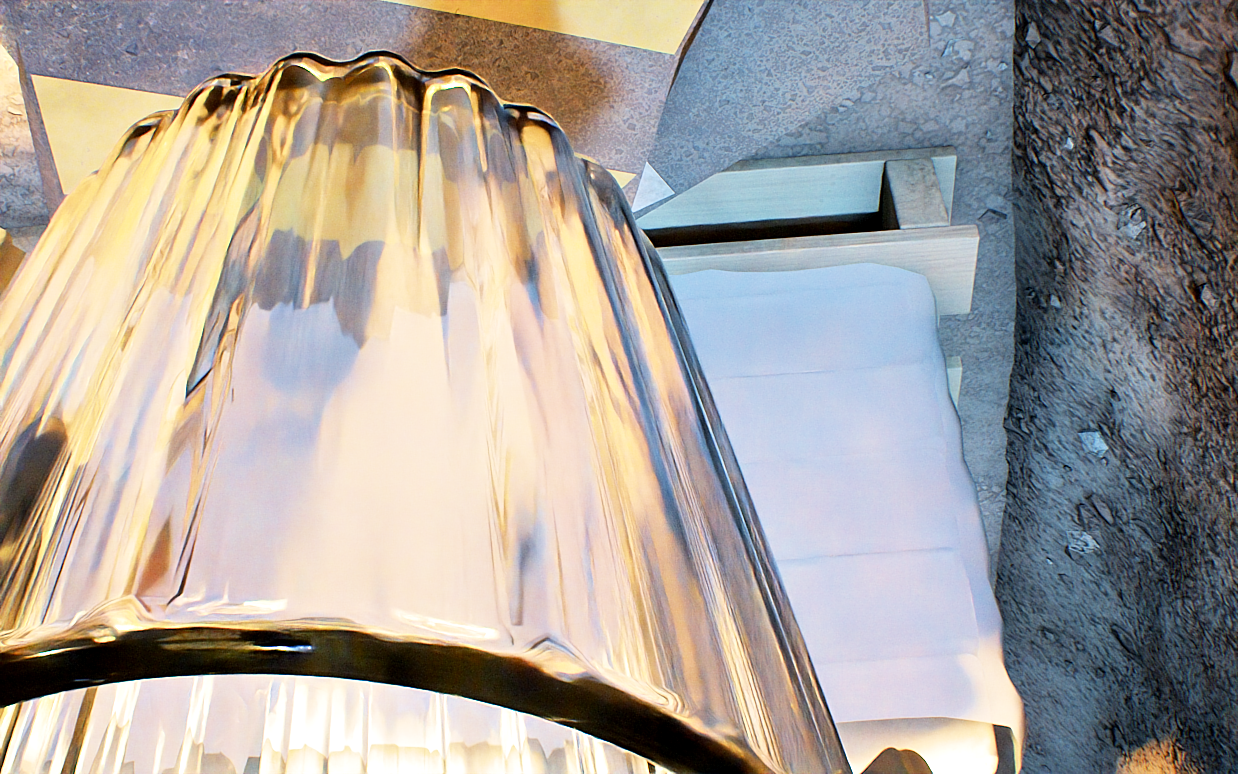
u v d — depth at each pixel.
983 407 1.654
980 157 1.387
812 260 1.321
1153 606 1.615
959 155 1.386
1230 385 1.279
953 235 1.300
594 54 0.943
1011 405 1.643
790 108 1.097
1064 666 1.879
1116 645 1.756
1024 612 1.885
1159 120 1.176
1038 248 1.437
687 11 0.916
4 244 0.082
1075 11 1.189
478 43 0.938
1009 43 1.289
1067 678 1.887
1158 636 1.640
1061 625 1.835
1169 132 1.177
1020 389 1.611
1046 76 1.269
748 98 1.091
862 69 1.069
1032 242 1.440
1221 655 1.511
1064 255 1.401
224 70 0.954
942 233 1.303
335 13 0.921
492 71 0.954
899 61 1.063
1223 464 1.346
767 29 1.045
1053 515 1.697
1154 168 1.225
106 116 0.981
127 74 0.956
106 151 1.004
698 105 1.097
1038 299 1.485
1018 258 1.478
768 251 1.315
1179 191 1.216
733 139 1.121
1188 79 1.119
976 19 1.271
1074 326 1.452
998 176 1.404
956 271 1.327
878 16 1.034
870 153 1.381
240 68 0.953
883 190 1.393
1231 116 1.100
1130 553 1.617
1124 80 1.184
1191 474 1.411
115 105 0.974
